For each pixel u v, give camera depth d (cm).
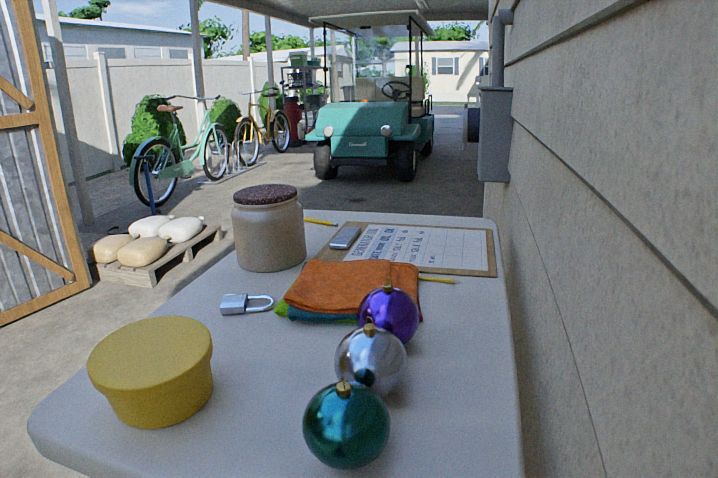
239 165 531.5
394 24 471.2
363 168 519.2
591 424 26.4
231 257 74.6
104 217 367.8
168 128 563.5
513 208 88.2
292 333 51.2
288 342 49.4
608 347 24.2
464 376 42.2
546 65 51.6
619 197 23.5
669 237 16.7
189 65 771.3
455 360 44.9
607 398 22.7
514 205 87.1
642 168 20.3
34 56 174.2
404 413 37.7
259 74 1052.1
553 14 43.2
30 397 136.1
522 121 72.6
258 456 33.0
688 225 15.1
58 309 201.8
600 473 22.9
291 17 728.7
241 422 36.9
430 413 37.5
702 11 14.7
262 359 46.2
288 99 687.3
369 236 81.0
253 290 62.3
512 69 97.2
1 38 162.6
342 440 28.5
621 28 24.0
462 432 34.9
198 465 31.8
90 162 565.0
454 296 58.5
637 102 21.4
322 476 31.1
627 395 20.1
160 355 37.0
